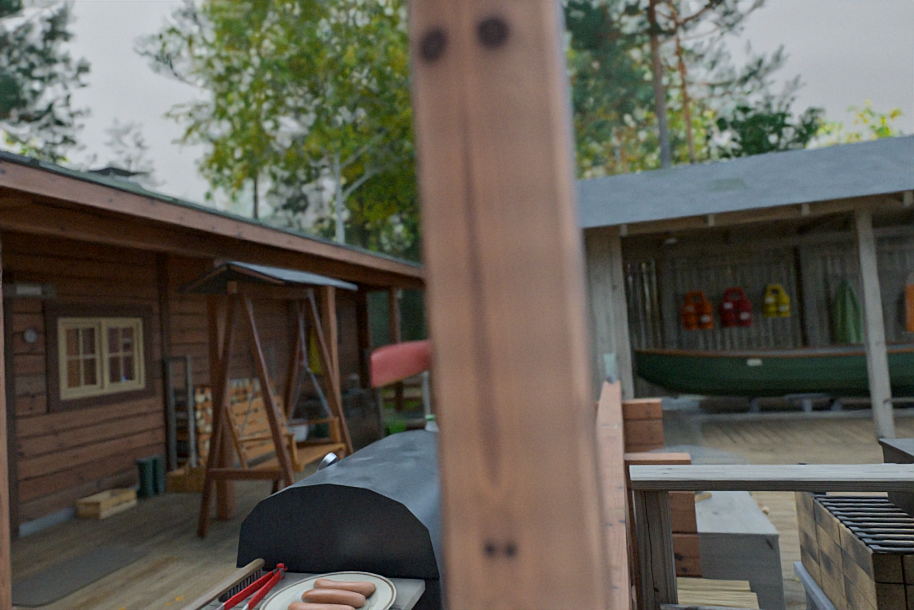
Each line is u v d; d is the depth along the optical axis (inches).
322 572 48.96
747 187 238.18
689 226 234.67
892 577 51.47
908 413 253.91
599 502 15.84
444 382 15.75
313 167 744.97
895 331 326.64
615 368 240.64
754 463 196.03
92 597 126.07
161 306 234.82
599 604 14.53
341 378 381.75
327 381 189.60
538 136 15.23
